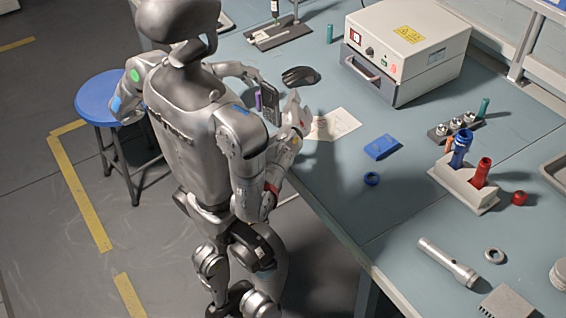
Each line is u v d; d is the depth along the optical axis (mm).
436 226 1145
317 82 1493
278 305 1545
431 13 1395
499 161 1262
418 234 1133
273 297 1431
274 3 1567
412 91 1387
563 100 1483
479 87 1447
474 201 1158
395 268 1080
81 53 2963
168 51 2937
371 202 1197
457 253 1097
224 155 1002
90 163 2382
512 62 1432
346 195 1214
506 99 1409
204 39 1662
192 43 953
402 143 1317
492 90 1436
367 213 1177
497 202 1176
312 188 1232
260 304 1446
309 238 2055
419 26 1357
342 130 1357
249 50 1612
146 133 2325
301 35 1642
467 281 1021
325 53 1584
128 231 2117
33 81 2809
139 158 2389
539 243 1104
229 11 1766
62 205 2224
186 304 1889
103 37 3060
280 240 1257
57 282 1974
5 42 3072
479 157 1274
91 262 2027
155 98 978
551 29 1308
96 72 2837
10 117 2621
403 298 1037
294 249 2024
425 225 1148
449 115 1378
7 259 2054
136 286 1947
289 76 1473
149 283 1953
